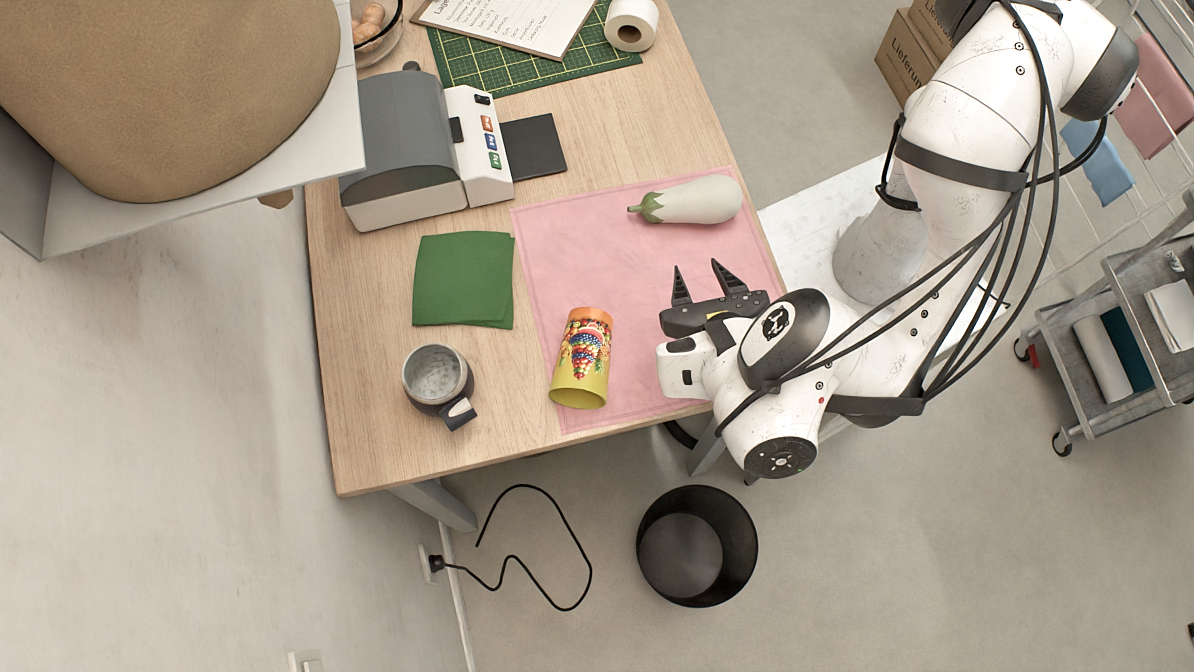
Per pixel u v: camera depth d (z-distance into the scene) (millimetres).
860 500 1811
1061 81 505
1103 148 1576
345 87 463
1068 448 1792
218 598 568
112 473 459
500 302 1035
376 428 975
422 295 1038
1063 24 538
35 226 412
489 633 1683
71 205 429
